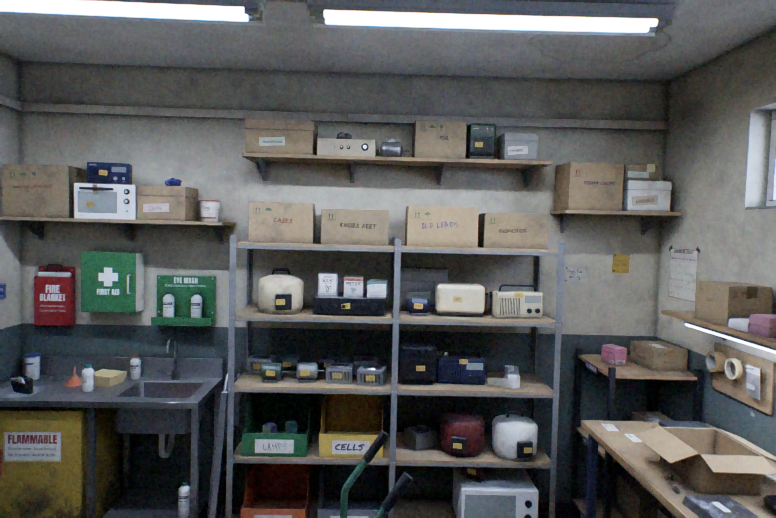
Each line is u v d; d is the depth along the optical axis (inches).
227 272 141.74
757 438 106.55
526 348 143.93
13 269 137.66
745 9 96.11
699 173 126.83
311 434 137.54
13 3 92.20
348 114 139.17
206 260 141.51
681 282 132.83
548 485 145.75
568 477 145.73
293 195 141.08
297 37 114.38
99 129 139.53
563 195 134.69
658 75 136.21
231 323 124.61
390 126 140.65
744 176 111.70
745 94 112.19
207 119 139.83
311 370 129.67
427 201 141.70
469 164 134.66
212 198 140.79
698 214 126.78
